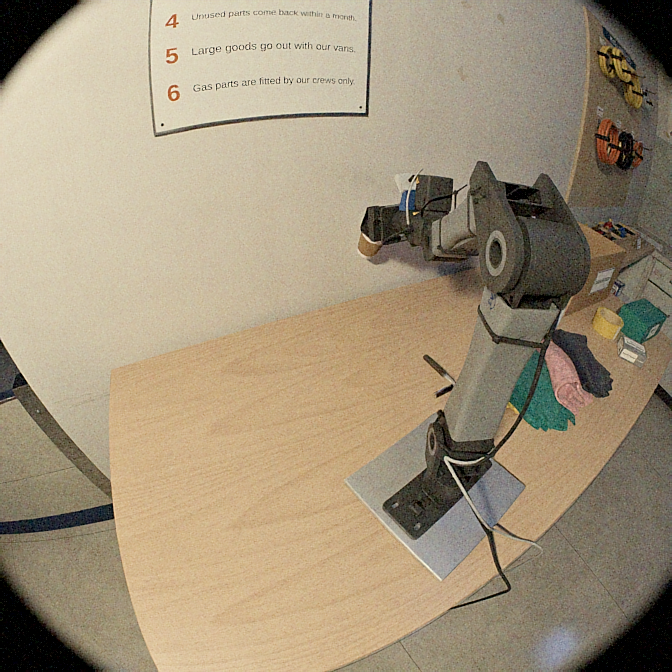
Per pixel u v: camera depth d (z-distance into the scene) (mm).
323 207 714
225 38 404
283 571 377
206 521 426
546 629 697
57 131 357
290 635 303
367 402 621
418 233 547
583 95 829
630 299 1586
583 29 617
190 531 409
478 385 322
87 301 568
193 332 743
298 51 474
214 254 660
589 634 593
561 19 576
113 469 471
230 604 330
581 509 1088
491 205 245
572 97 815
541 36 614
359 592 356
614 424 548
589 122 902
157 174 509
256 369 681
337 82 544
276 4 393
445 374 650
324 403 617
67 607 639
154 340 702
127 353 683
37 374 575
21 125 300
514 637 710
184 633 281
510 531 411
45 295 506
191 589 338
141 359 711
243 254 693
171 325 703
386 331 786
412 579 368
